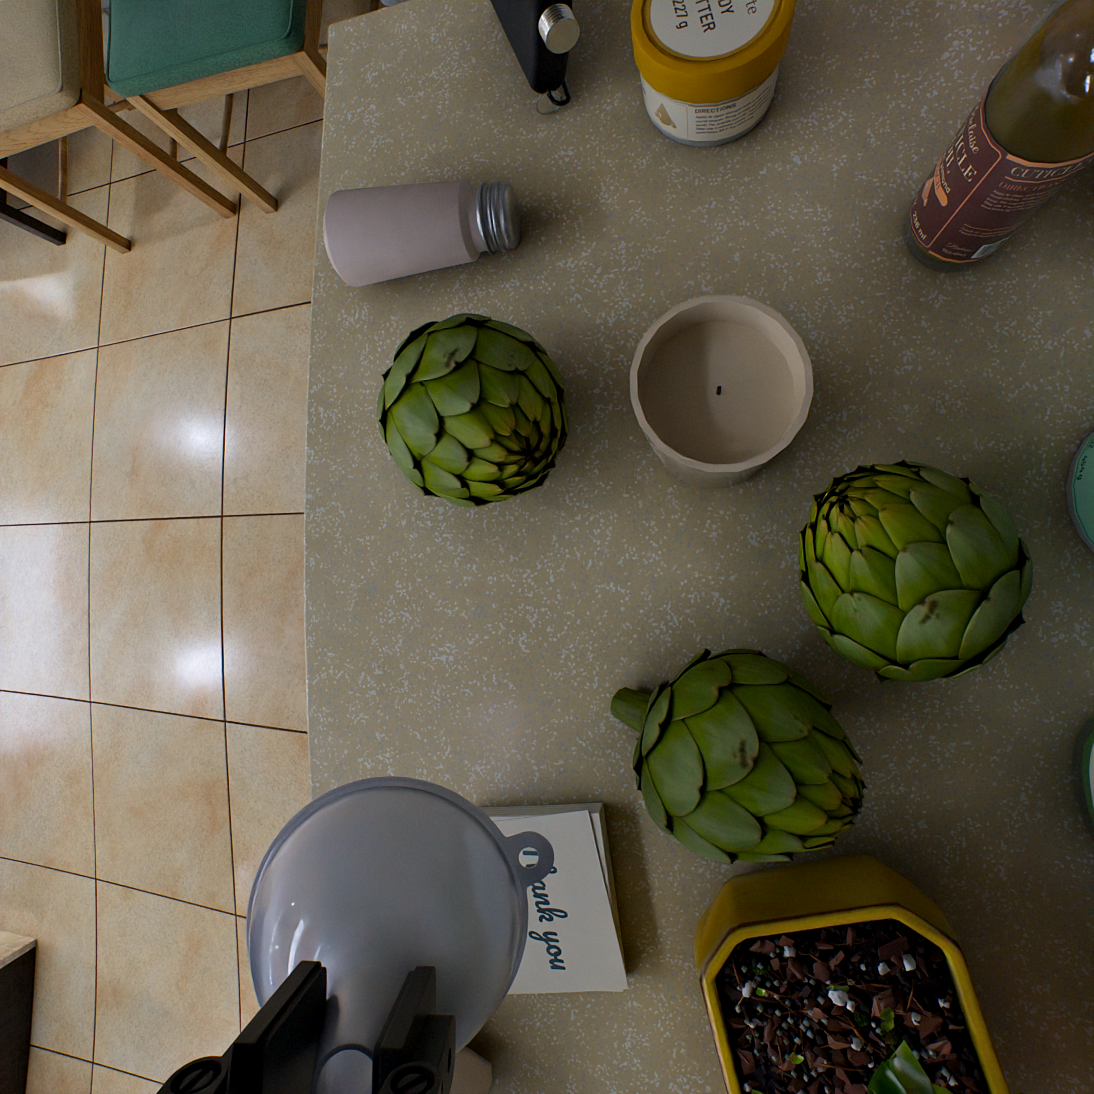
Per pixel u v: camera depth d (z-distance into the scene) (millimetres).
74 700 1626
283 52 939
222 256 1520
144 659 1549
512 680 332
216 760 1473
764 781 209
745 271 304
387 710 352
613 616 318
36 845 1657
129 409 1592
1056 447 262
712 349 245
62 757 1635
